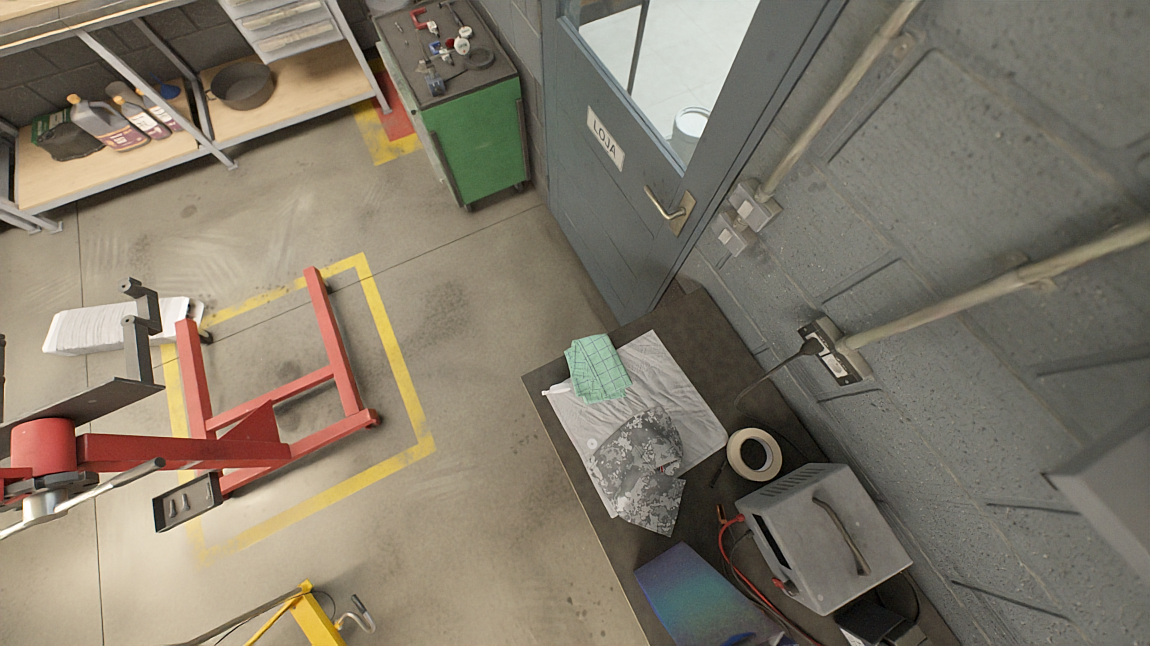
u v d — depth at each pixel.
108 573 1.604
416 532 1.644
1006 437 0.529
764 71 0.616
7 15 1.533
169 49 2.256
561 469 1.728
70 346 1.869
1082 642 0.557
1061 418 0.466
